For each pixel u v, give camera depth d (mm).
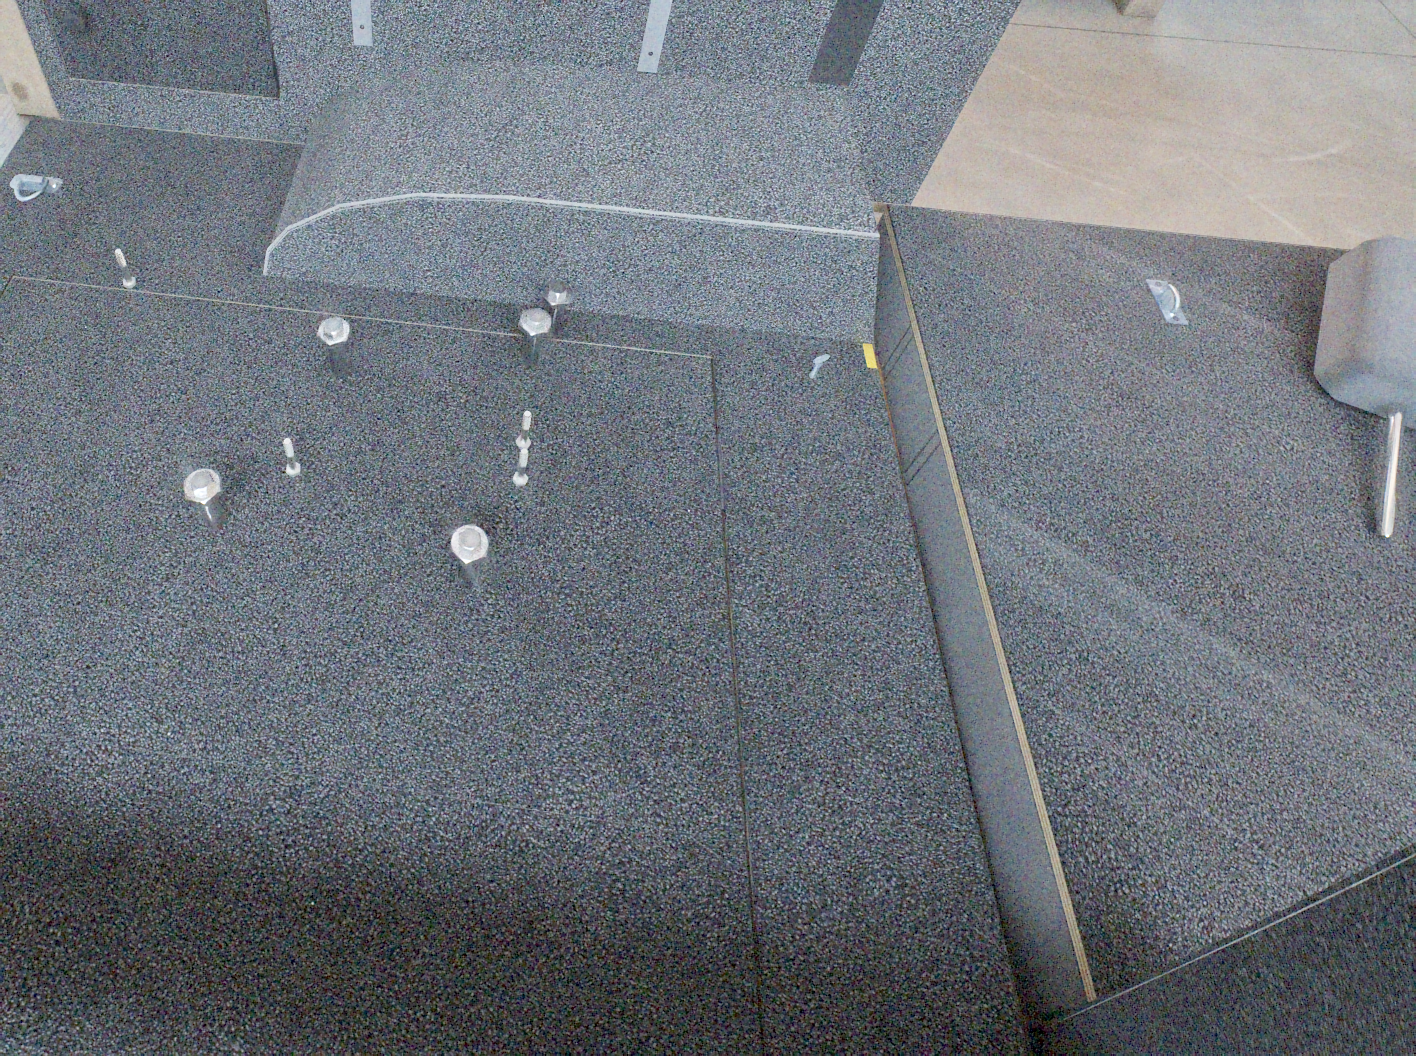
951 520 877
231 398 960
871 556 858
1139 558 821
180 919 666
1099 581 806
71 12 1084
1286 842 678
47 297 1043
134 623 804
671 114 1024
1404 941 277
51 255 1085
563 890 681
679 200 935
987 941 667
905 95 1048
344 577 836
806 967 654
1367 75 2444
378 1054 619
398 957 653
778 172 965
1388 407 889
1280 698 745
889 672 789
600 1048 623
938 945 664
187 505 879
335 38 1091
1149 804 693
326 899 675
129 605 815
